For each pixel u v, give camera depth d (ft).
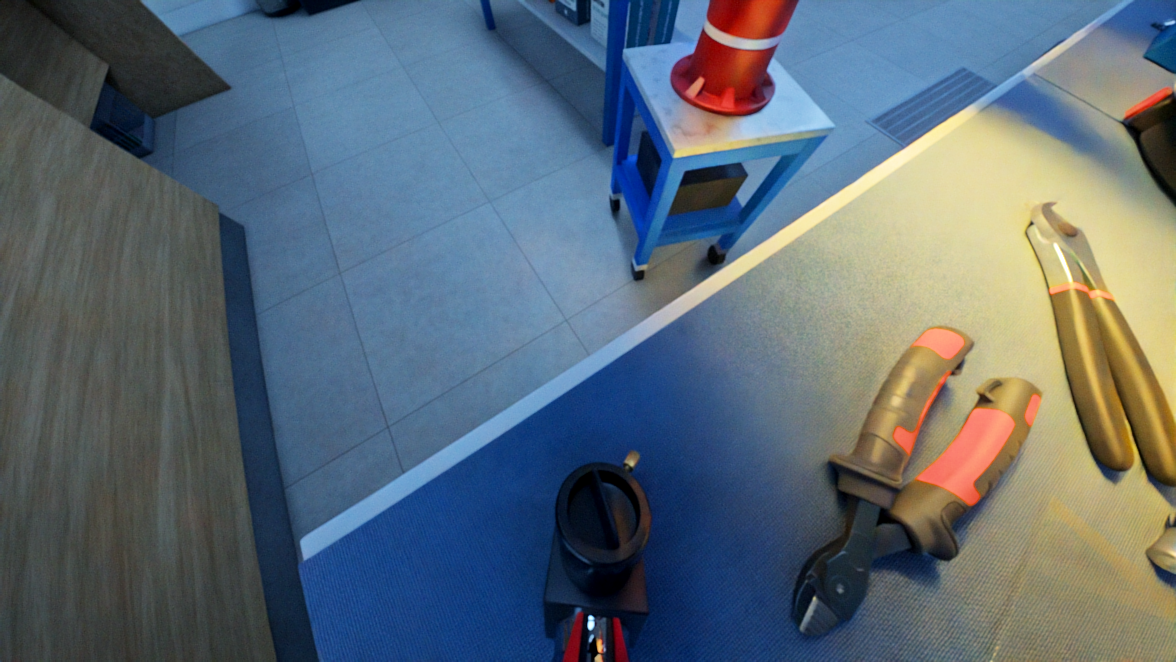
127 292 1.768
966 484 0.395
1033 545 0.420
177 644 1.196
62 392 1.283
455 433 2.286
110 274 1.723
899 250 0.655
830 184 3.368
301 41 4.932
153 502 1.394
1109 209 0.710
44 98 2.582
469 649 0.385
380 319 2.695
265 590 1.671
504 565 0.426
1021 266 0.636
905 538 0.392
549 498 0.462
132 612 1.130
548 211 3.216
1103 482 0.451
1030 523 0.432
